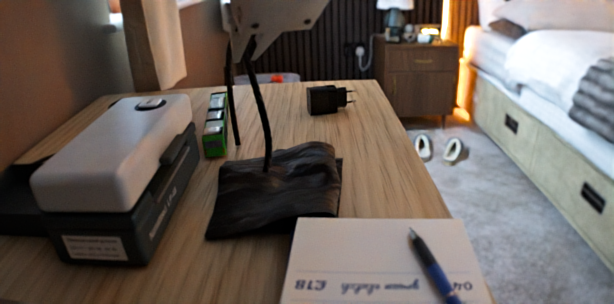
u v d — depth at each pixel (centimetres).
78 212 30.7
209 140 50.2
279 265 33.1
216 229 36.7
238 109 68.9
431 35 238.0
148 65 81.7
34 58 61.3
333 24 249.4
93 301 29.0
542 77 142.9
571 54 129.0
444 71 223.1
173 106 42.2
